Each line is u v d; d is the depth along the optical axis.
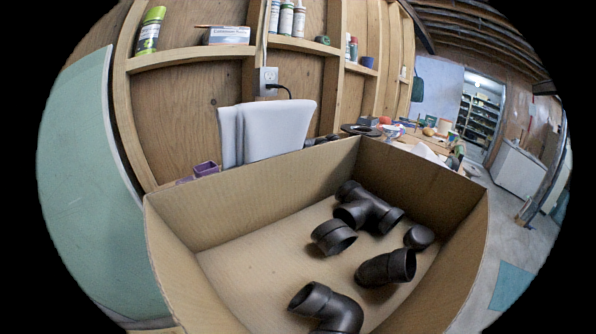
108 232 0.198
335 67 0.671
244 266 0.201
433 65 2.066
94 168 0.169
